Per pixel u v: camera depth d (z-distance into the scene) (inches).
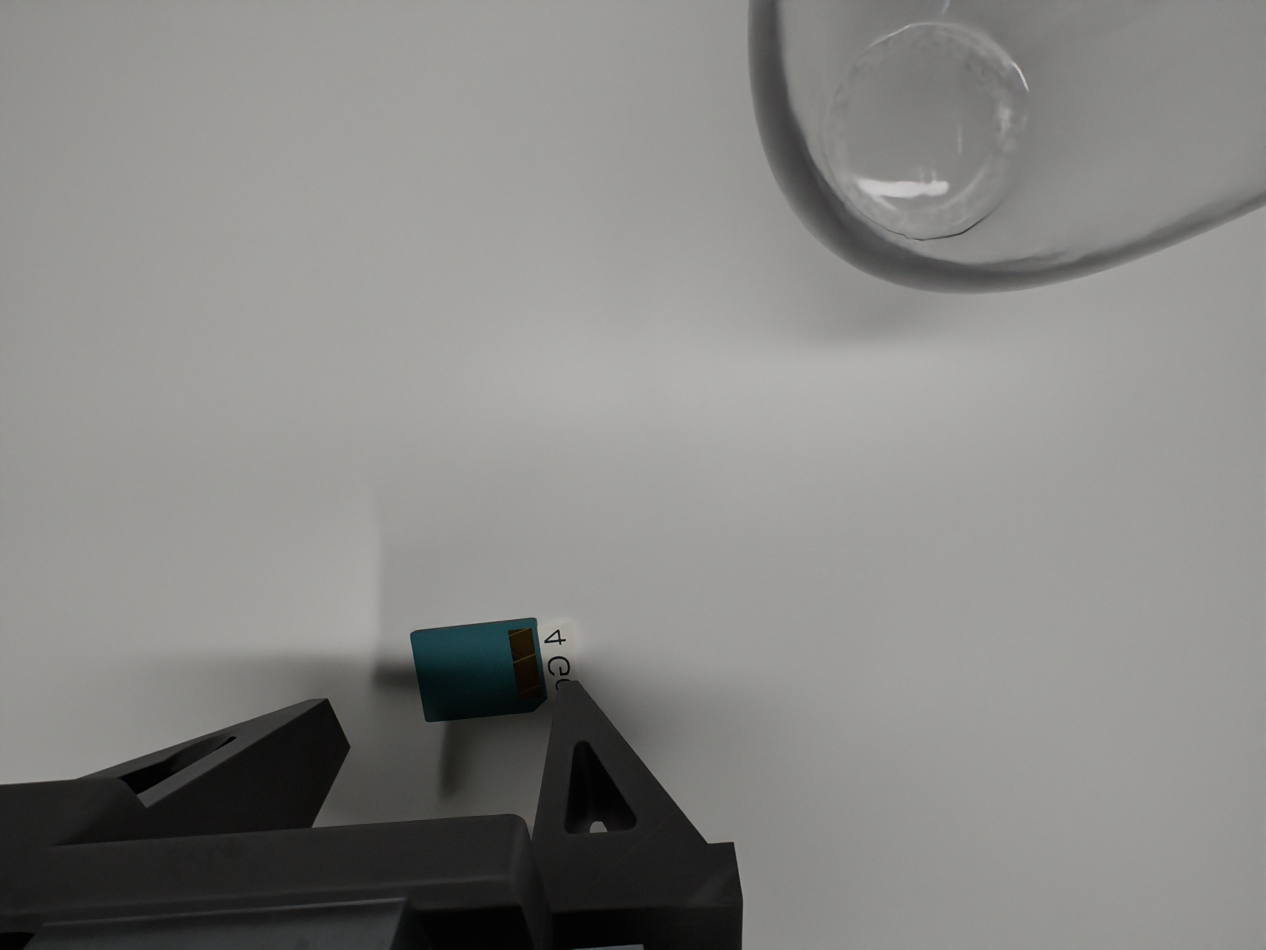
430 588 5.32
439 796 5.58
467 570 5.29
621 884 3.13
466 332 5.02
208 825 3.36
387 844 2.44
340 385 5.12
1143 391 4.89
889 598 5.19
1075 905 5.50
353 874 2.34
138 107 4.88
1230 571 5.06
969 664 5.24
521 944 2.54
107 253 5.05
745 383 5.00
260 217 4.96
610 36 4.69
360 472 5.21
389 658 5.42
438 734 5.50
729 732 5.40
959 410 4.96
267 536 5.32
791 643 5.27
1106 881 5.46
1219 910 5.45
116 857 2.46
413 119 4.82
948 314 4.87
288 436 5.19
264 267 5.01
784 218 4.82
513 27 4.71
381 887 2.29
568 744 4.03
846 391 4.98
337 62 4.79
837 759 5.40
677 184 4.81
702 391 5.02
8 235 5.06
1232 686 5.18
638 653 5.33
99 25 4.81
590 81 4.74
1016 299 4.84
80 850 2.50
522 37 4.71
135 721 5.59
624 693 5.39
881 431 5.01
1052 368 4.89
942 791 5.40
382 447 5.18
